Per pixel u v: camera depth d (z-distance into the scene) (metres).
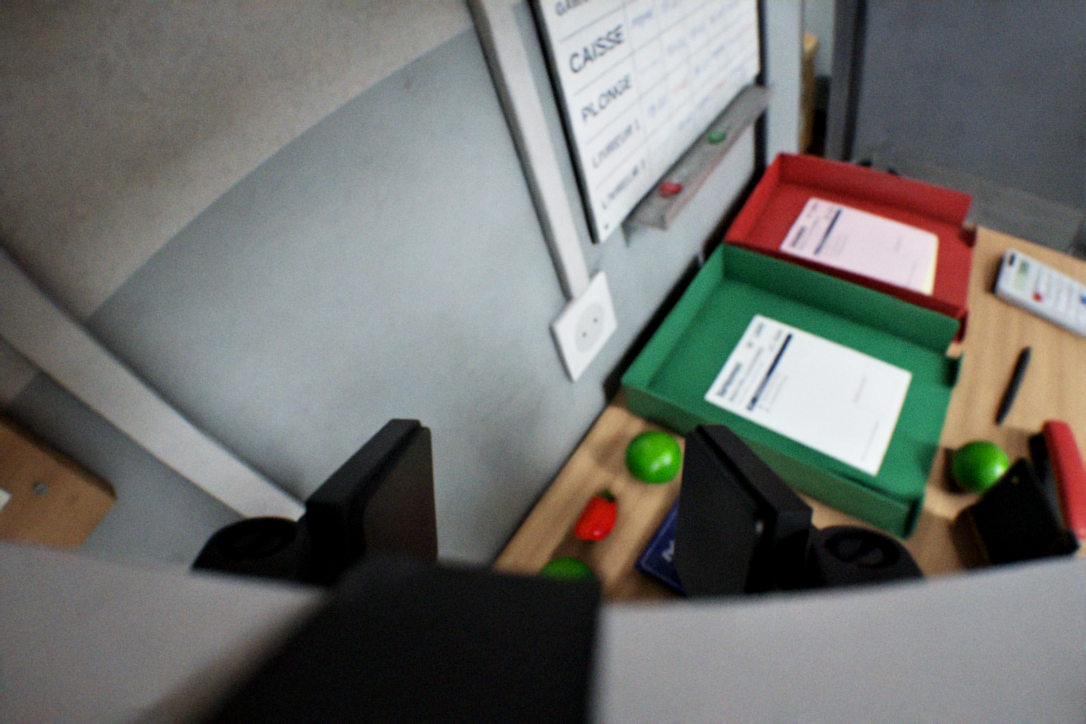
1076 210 1.223
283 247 0.243
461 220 0.339
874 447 0.491
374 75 0.246
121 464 0.202
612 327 0.549
